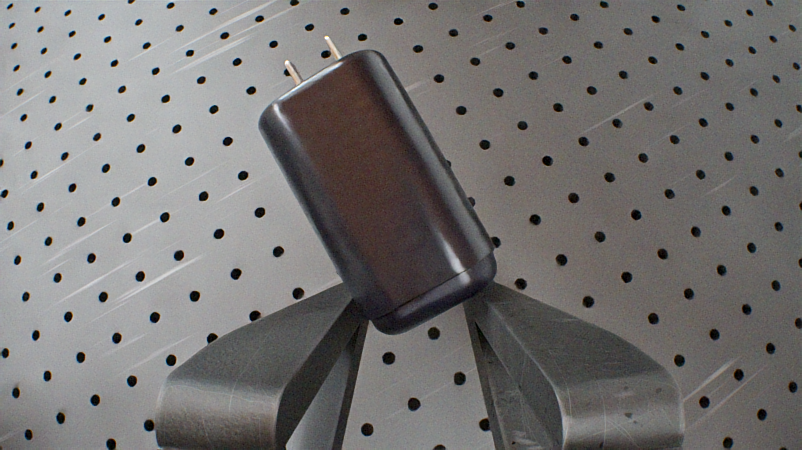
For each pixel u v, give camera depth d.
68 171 0.281
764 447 0.217
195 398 0.070
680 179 0.265
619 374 0.073
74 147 0.286
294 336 0.092
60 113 0.295
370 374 0.239
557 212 0.262
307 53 0.300
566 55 0.293
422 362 0.240
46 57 0.311
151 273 0.258
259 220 0.266
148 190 0.274
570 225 0.259
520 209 0.263
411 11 0.307
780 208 0.258
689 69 0.289
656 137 0.274
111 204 0.272
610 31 0.299
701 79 0.286
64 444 0.229
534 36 0.299
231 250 0.261
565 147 0.274
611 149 0.272
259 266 0.258
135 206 0.271
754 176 0.265
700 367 0.233
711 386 0.229
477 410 0.232
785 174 0.264
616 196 0.263
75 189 0.283
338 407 0.110
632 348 0.082
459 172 0.271
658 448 0.068
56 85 0.303
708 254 0.251
